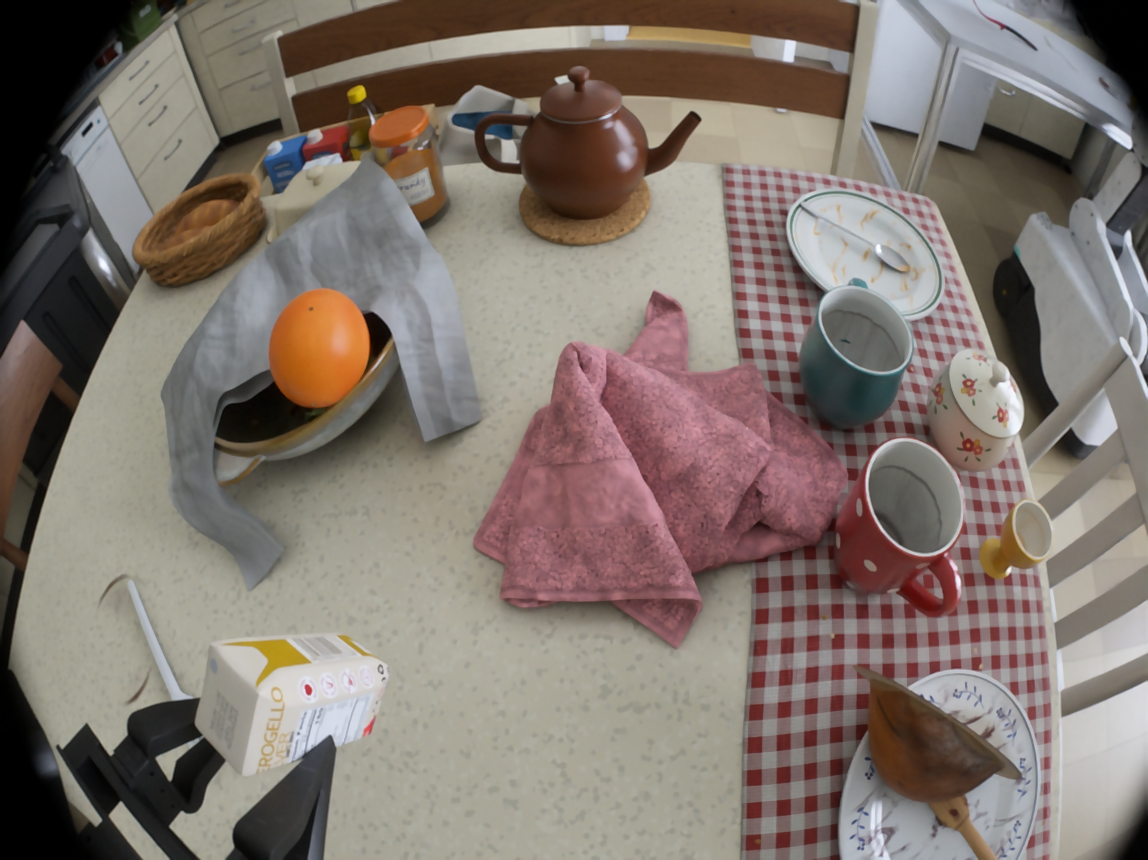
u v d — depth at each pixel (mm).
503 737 377
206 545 450
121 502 476
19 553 567
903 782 299
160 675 391
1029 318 1311
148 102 1561
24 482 1216
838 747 359
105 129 1352
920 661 380
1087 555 484
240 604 424
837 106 962
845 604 406
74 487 489
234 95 1998
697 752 367
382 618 418
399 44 928
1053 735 334
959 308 536
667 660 398
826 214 582
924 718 289
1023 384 1402
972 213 1766
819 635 397
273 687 181
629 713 382
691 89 991
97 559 444
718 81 969
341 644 252
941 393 418
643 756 368
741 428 409
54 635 401
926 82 1717
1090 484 490
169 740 170
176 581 434
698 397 465
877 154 1552
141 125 1568
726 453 400
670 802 353
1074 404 517
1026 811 295
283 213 588
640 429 415
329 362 367
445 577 432
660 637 406
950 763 277
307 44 900
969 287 553
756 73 943
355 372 391
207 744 201
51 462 821
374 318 536
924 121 1172
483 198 634
